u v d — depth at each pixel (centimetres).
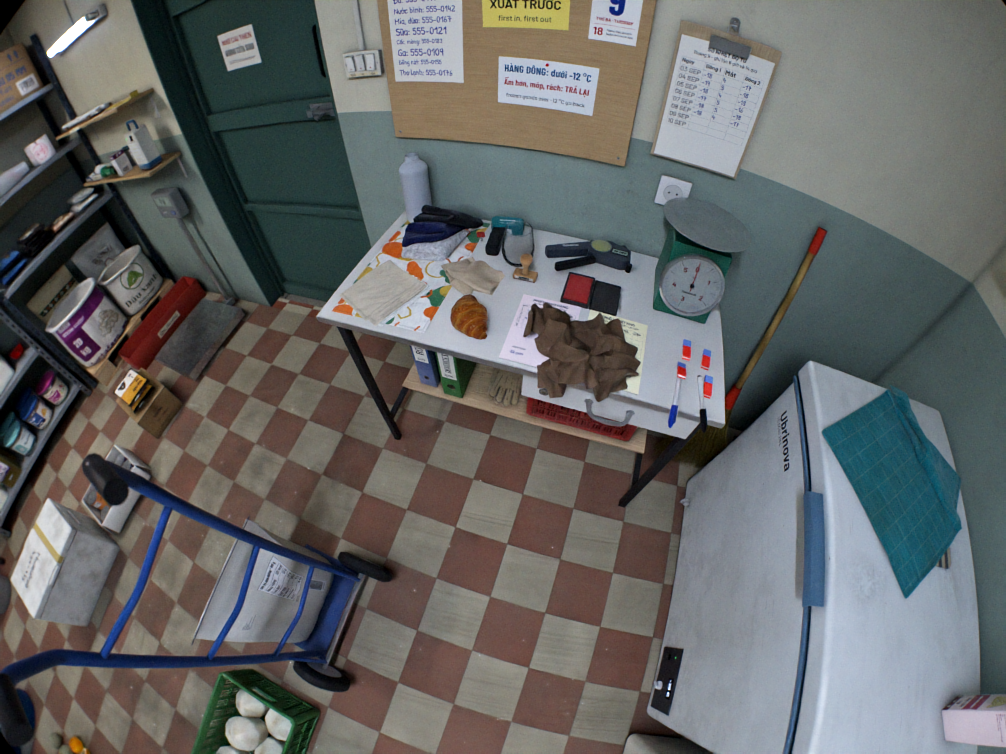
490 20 63.9
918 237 65.1
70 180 128.1
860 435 63.5
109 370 163.1
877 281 80.9
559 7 58.4
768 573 68.5
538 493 143.9
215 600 72.1
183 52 84.4
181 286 196.4
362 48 74.0
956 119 39.7
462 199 110.1
